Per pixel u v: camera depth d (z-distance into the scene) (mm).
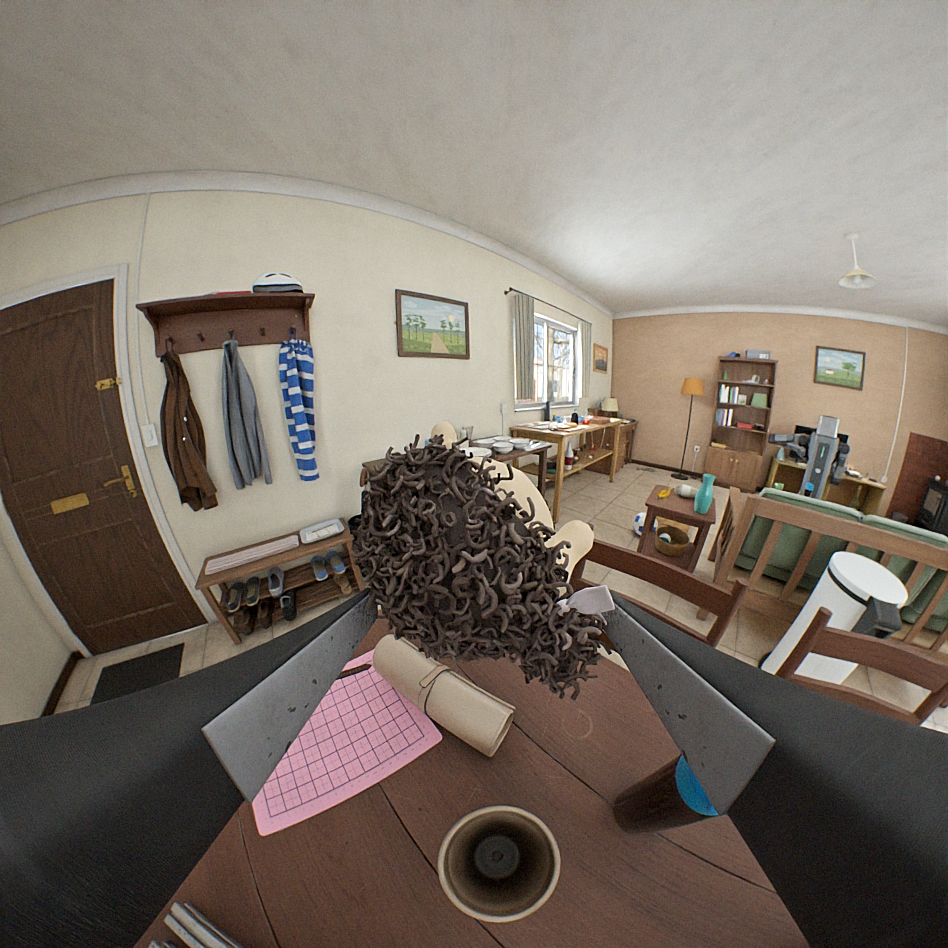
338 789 180
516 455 1671
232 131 377
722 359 2449
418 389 1758
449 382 1915
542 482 2007
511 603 62
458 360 1923
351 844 116
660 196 970
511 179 1060
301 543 1248
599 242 1677
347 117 533
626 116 502
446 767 230
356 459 1569
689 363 2972
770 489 805
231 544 1124
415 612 59
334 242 1133
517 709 313
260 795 138
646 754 207
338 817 145
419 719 297
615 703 296
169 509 870
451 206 1323
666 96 335
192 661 766
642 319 3321
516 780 210
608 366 3835
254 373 1072
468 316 1862
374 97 463
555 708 308
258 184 729
